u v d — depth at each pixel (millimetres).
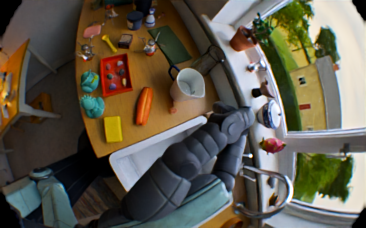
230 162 78
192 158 65
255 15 333
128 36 374
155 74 441
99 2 300
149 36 444
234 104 474
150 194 54
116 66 378
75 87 932
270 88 453
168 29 474
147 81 426
